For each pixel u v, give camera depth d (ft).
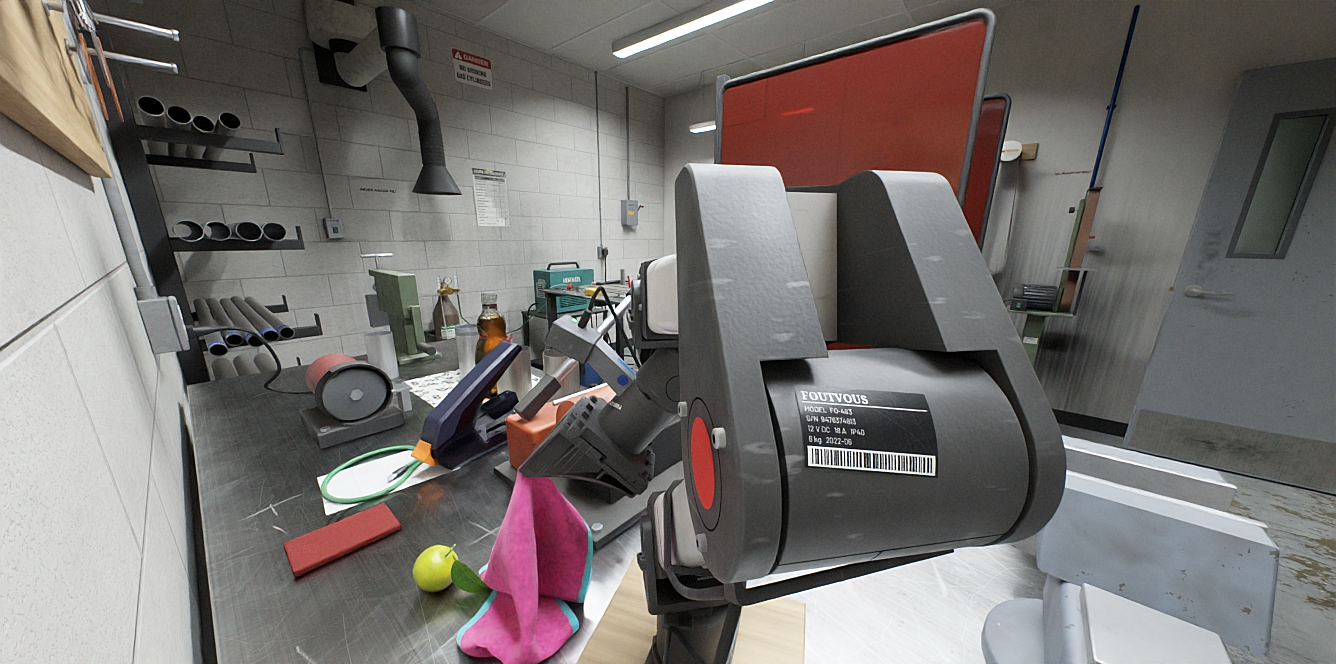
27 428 0.697
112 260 2.108
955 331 0.378
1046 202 9.213
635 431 1.255
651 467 1.366
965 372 0.379
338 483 2.141
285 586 1.520
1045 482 0.349
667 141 15.572
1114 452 1.418
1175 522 1.083
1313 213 6.675
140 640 0.939
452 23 9.758
